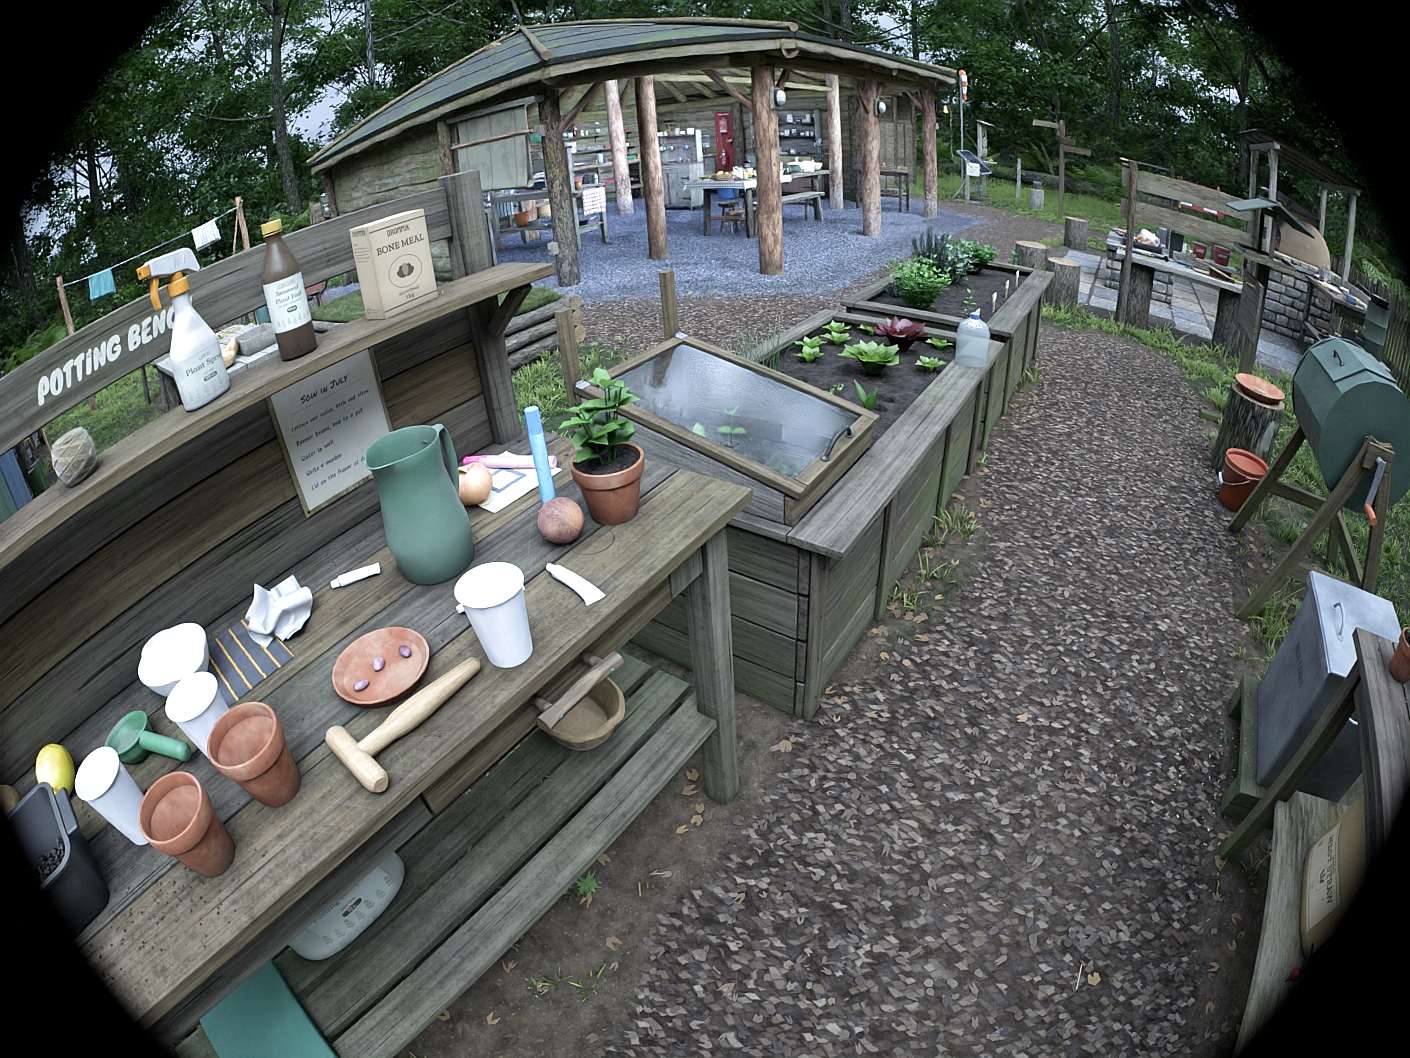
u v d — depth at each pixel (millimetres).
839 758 1661
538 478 1051
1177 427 3126
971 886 1296
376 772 639
